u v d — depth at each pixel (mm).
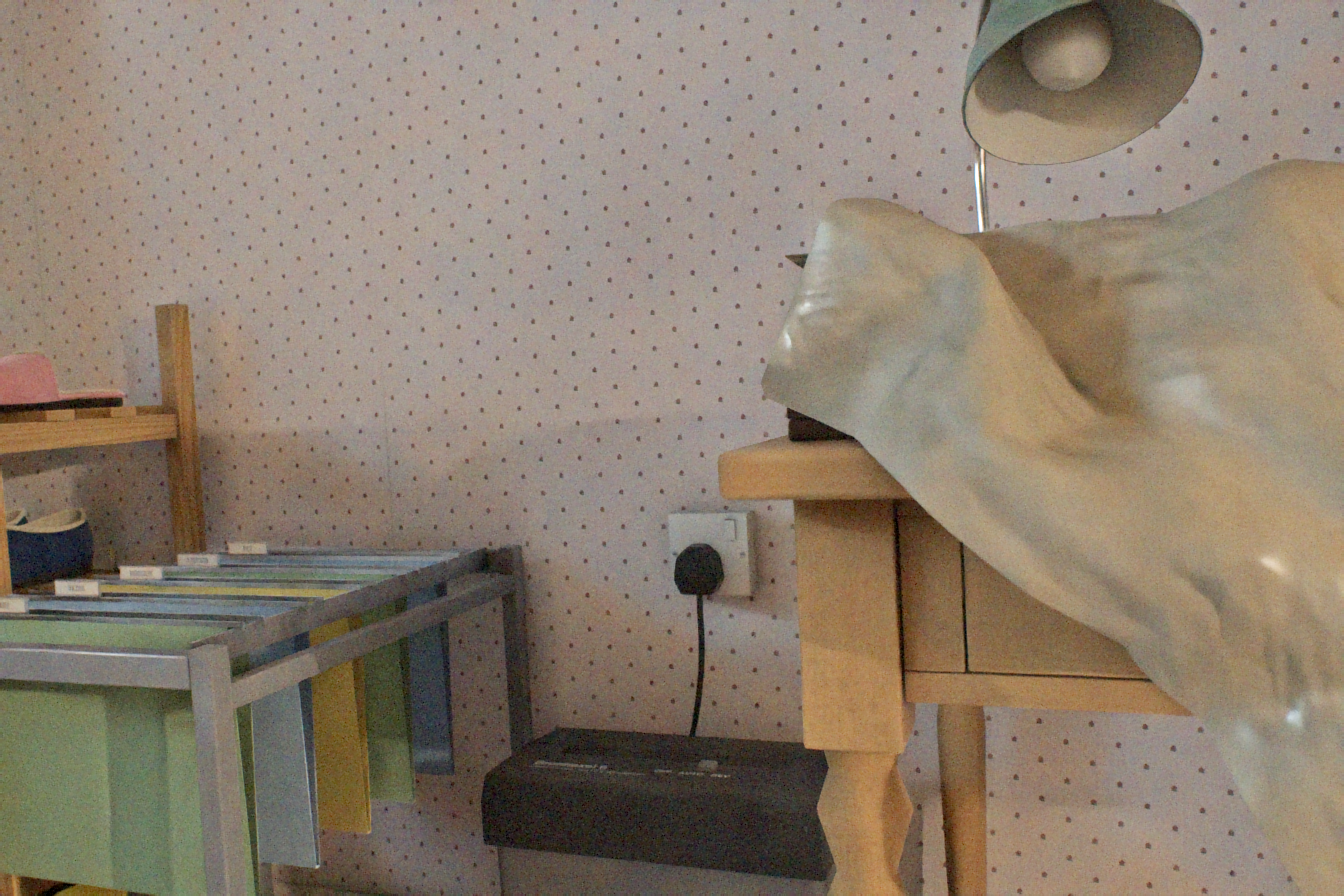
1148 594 428
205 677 786
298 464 1366
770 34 1128
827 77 1111
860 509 537
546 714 1273
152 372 1433
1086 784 1076
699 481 1189
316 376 1347
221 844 792
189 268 1401
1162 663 446
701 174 1163
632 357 1205
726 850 937
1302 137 974
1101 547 428
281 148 1340
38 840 960
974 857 1045
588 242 1213
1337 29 959
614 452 1220
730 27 1141
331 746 1028
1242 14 983
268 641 890
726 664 1194
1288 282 473
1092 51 708
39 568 1332
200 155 1382
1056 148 783
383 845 1364
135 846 922
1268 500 429
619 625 1233
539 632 1268
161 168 1404
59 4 1441
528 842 1002
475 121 1249
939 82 1075
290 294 1351
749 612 1180
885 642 538
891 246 538
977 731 1036
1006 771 1101
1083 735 1074
